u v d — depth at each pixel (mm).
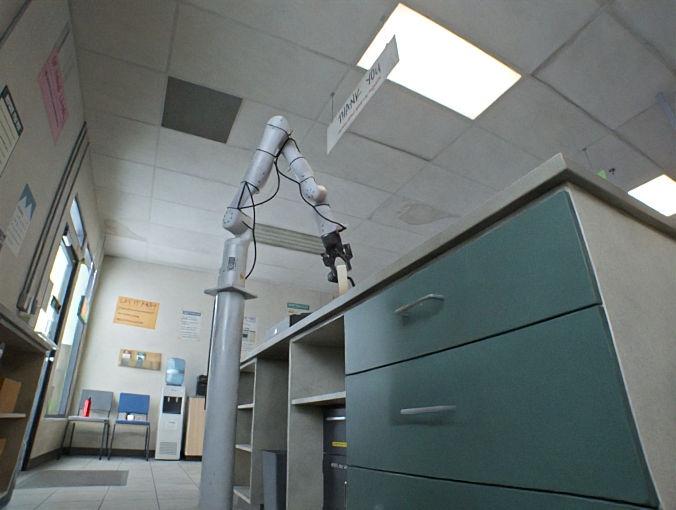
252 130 3177
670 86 2626
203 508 1004
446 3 2130
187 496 2354
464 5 2137
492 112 2961
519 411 579
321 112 2995
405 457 807
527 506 525
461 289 760
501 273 673
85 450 4368
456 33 2317
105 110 2862
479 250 734
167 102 2848
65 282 3614
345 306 1226
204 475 1046
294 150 1516
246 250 1393
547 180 601
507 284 656
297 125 3134
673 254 744
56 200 2688
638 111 2863
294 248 5311
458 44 2403
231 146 3347
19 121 1800
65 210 2978
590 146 3285
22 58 1700
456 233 787
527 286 616
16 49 1631
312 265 5832
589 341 498
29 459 3014
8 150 1752
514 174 3727
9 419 1825
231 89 2752
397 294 964
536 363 570
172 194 4022
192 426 4689
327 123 3115
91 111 2861
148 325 5348
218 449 1072
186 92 2880
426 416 777
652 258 670
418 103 2903
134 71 2539
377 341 1006
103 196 4004
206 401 1156
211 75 2621
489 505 585
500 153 3433
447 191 4031
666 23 2189
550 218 595
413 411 762
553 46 2364
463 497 638
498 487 580
